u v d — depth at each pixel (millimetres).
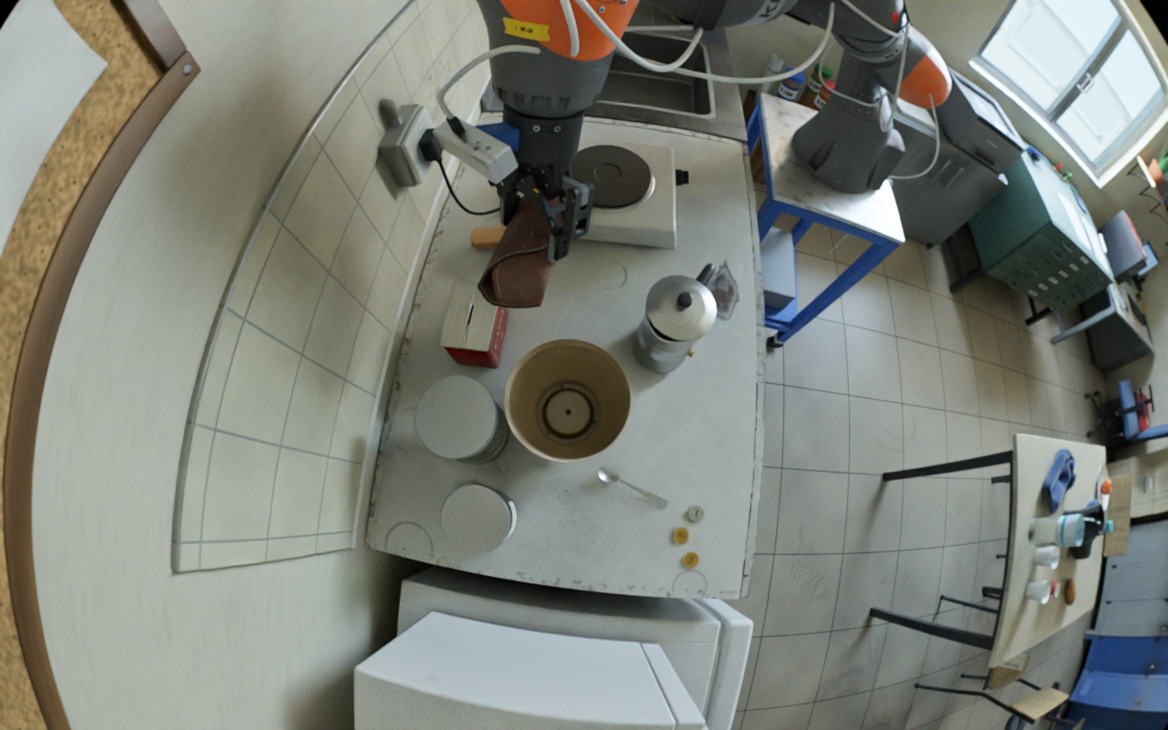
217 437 269
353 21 309
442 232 715
